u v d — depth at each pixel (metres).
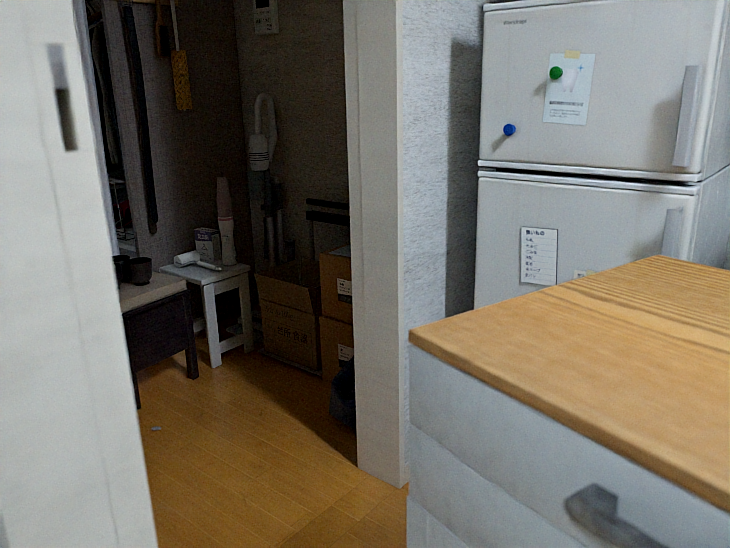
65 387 0.566
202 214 2.775
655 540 0.524
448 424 0.787
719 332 0.793
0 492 0.536
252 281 3.087
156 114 2.509
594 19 1.247
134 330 2.105
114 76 2.340
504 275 1.534
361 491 1.706
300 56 2.551
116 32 2.319
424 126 1.506
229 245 2.487
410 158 1.483
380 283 1.562
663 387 0.655
